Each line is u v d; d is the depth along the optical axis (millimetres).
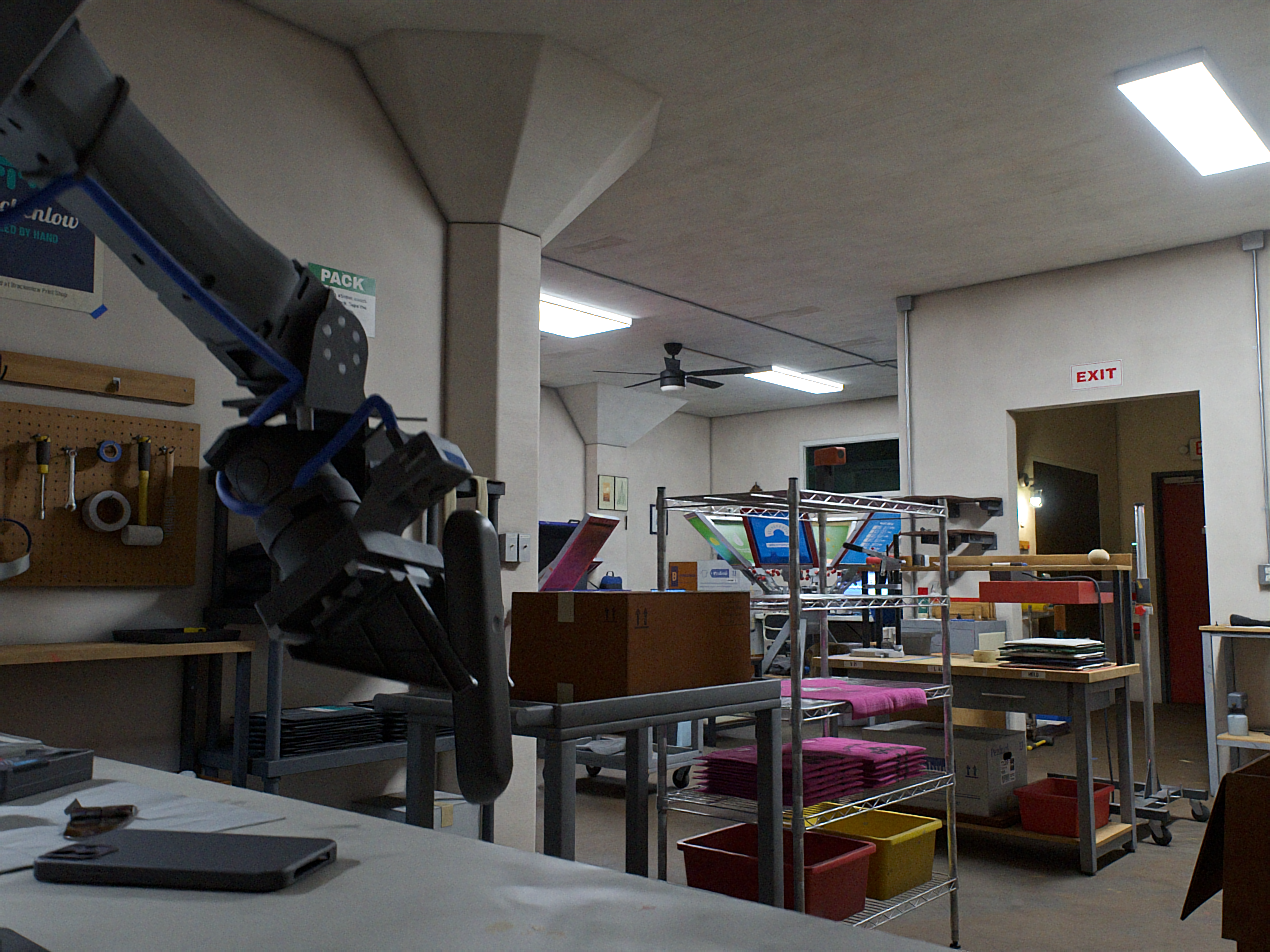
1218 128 4593
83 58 530
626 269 6797
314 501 646
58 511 3132
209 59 3596
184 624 3415
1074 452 9546
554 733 2098
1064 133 4760
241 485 650
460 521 598
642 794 2887
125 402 3318
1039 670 4229
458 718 585
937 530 7200
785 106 4479
